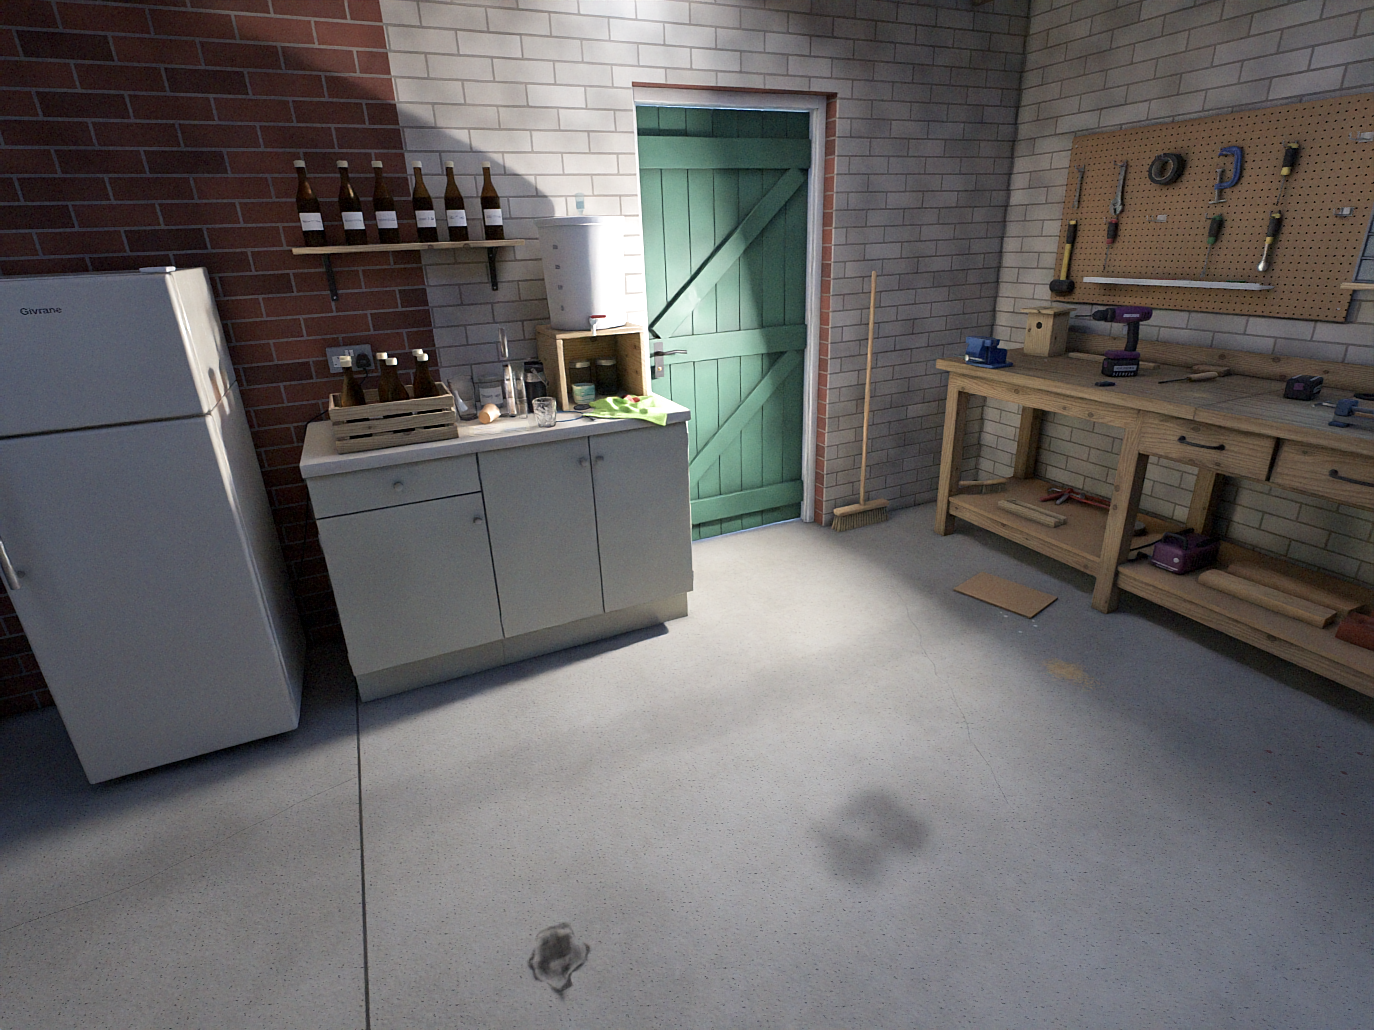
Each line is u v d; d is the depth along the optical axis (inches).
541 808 77.87
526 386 101.17
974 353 121.37
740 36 110.37
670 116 115.35
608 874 69.48
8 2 76.50
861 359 139.56
